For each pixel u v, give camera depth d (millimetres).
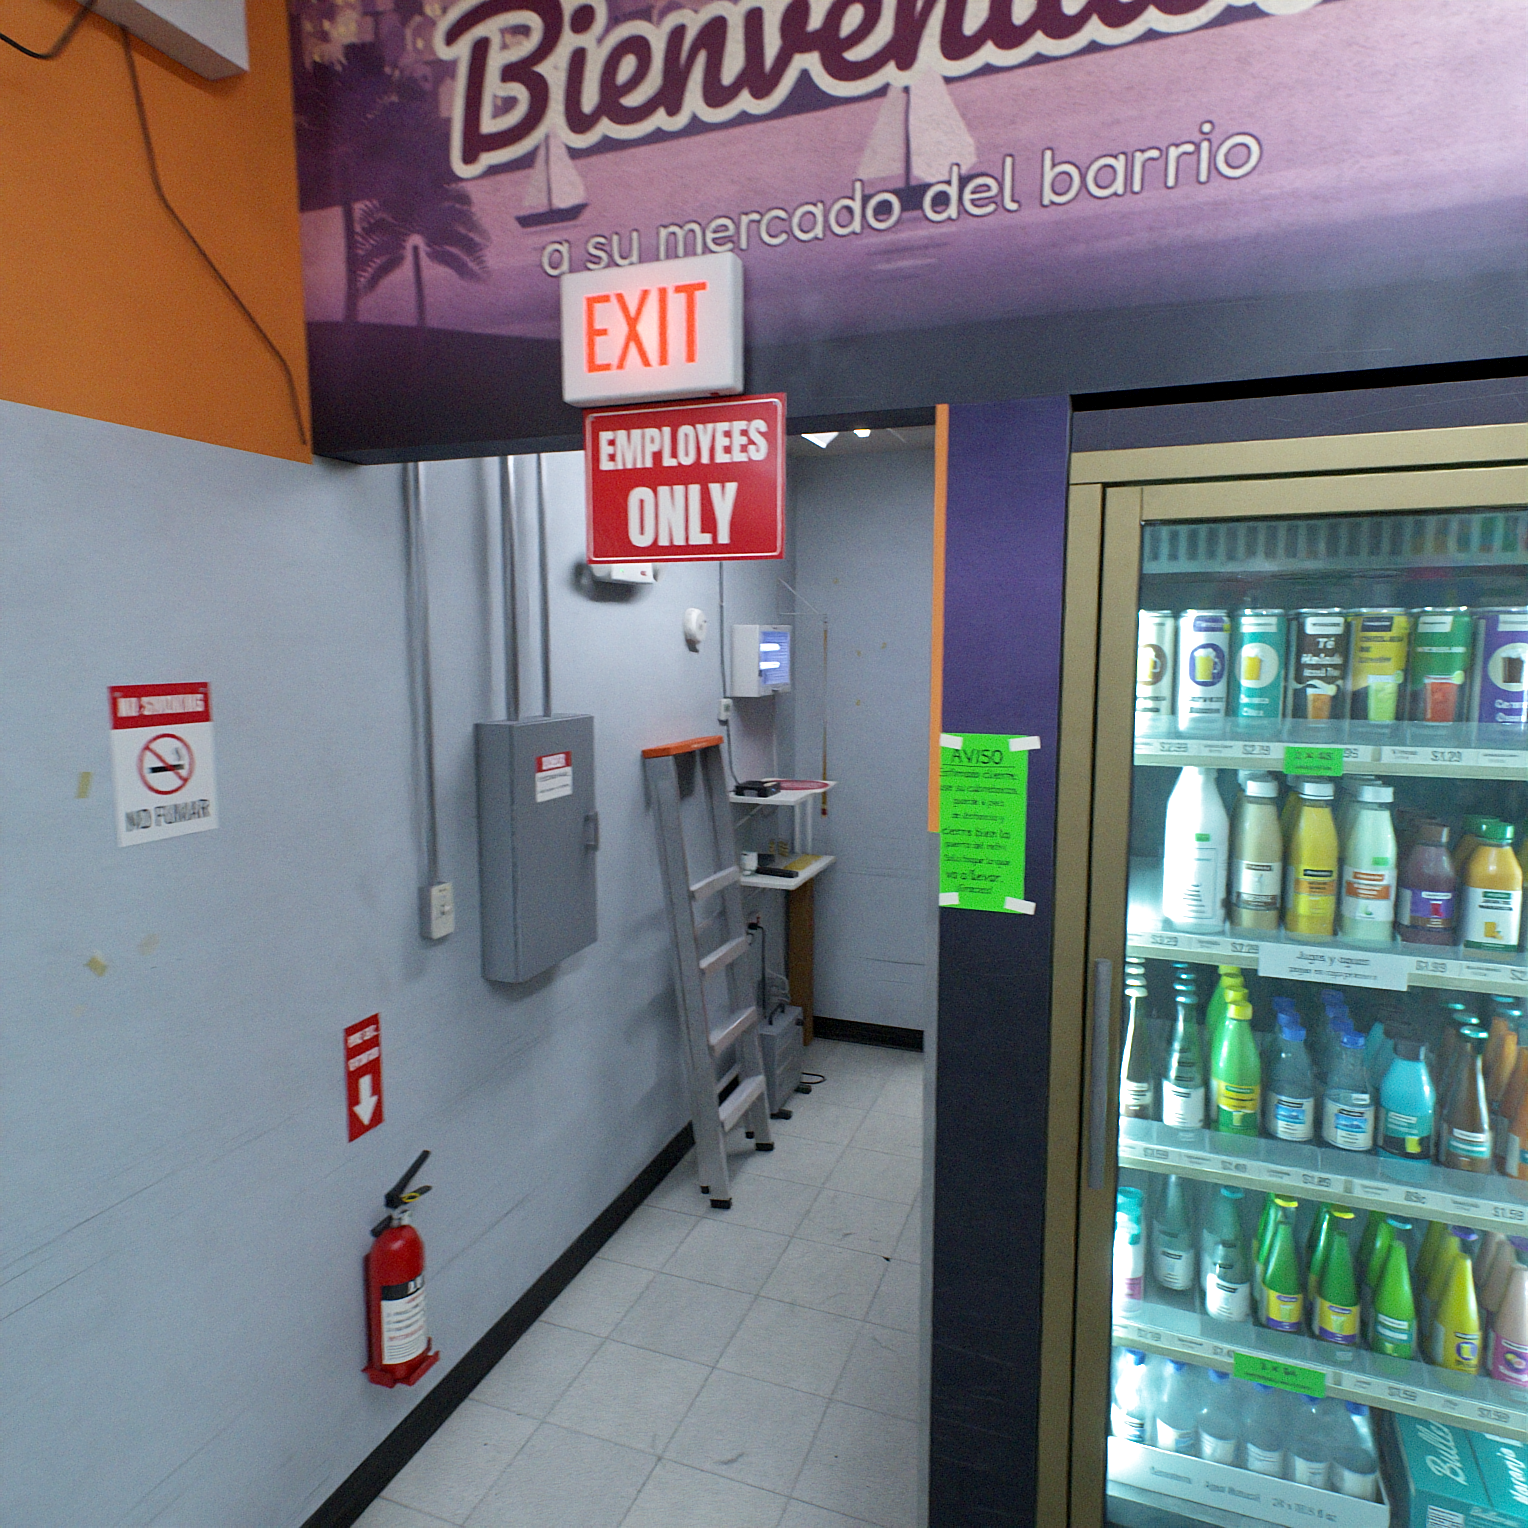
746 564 4028
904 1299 2891
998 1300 1654
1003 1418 1673
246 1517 1922
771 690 4021
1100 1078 1500
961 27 1473
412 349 1852
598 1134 3104
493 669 2514
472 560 2420
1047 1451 1648
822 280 1580
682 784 3558
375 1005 2176
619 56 1657
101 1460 1646
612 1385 2562
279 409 1879
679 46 1620
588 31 1671
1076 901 1541
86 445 1550
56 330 1503
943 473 1544
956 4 1473
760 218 1604
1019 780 1553
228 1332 1862
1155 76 1395
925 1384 1711
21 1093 1501
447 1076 2413
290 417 1903
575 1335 2744
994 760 1563
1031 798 1552
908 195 1523
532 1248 2789
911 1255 3095
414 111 1798
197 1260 1793
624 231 1685
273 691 1891
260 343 1835
